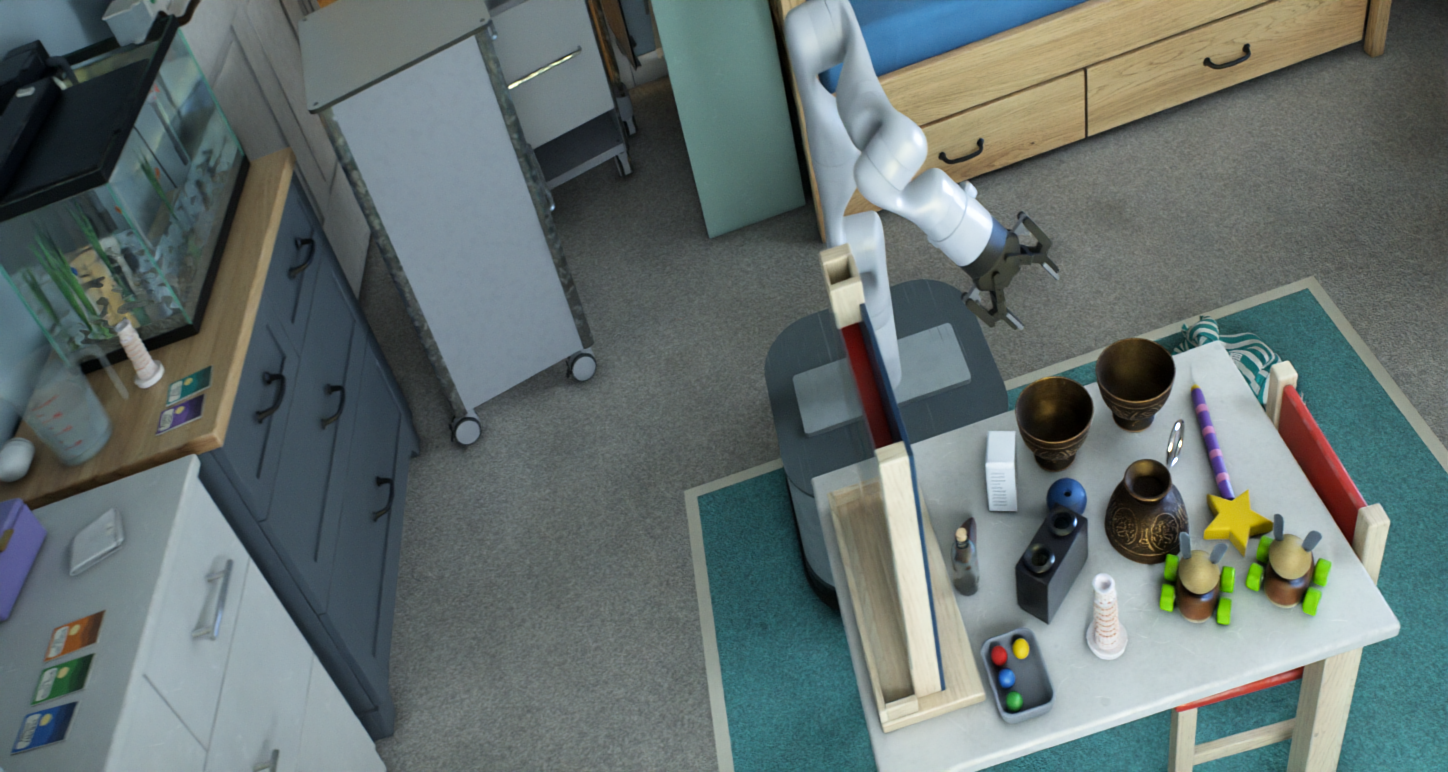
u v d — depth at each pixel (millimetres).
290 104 3273
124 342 1967
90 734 1483
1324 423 2260
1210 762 1892
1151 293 2620
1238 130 2904
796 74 1726
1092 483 1687
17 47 2233
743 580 2396
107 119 1981
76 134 1975
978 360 2196
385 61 2391
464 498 2793
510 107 2500
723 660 2280
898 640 1584
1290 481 1599
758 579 2387
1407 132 2735
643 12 3752
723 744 2159
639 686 2300
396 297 3442
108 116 1988
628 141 3663
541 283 2757
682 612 2391
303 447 2245
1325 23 2913
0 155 1929
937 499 1745
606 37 3413
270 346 2198
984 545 1667
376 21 2539
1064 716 1465
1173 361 1683
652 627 2387
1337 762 1804
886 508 1301
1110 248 2752
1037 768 1964
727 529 2498
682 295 3078
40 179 1893
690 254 3187
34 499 1896
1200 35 2879
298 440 2212
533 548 2624
